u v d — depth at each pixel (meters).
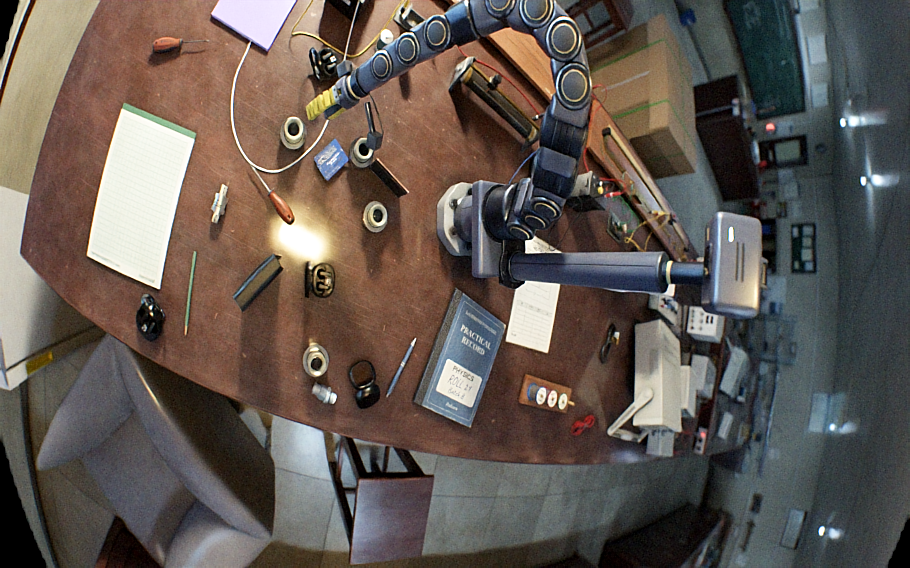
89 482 0.668
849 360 2.900
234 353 0.565
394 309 0.775
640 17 3.507
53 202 0.298
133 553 0.670
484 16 0.421
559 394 1.048
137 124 0.431
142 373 0.539
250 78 0.580
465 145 0.894
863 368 2.036
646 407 1.217
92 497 0.660
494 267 0.716
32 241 0.250
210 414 0.777
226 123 0.555
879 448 0.978
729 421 2.662
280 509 1.294
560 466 2.459
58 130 0.294
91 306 0.370
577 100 0.403
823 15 2.663
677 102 2.017
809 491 3.661
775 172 6.267
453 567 1.862
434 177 0.839
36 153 0.474
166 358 0.477
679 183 3.962
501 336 0.945
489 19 0.421
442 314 0.849
